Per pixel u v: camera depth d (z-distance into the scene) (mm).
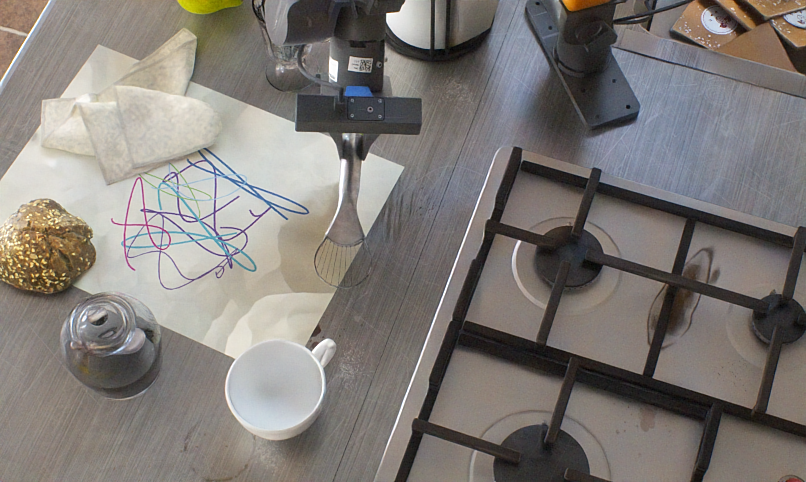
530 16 1602
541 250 1425
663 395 1369
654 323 1408
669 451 1340
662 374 1380
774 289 1405
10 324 1427
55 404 1382
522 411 1363
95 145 1515
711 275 1434
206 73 1581
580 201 1481
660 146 1521
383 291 1438
